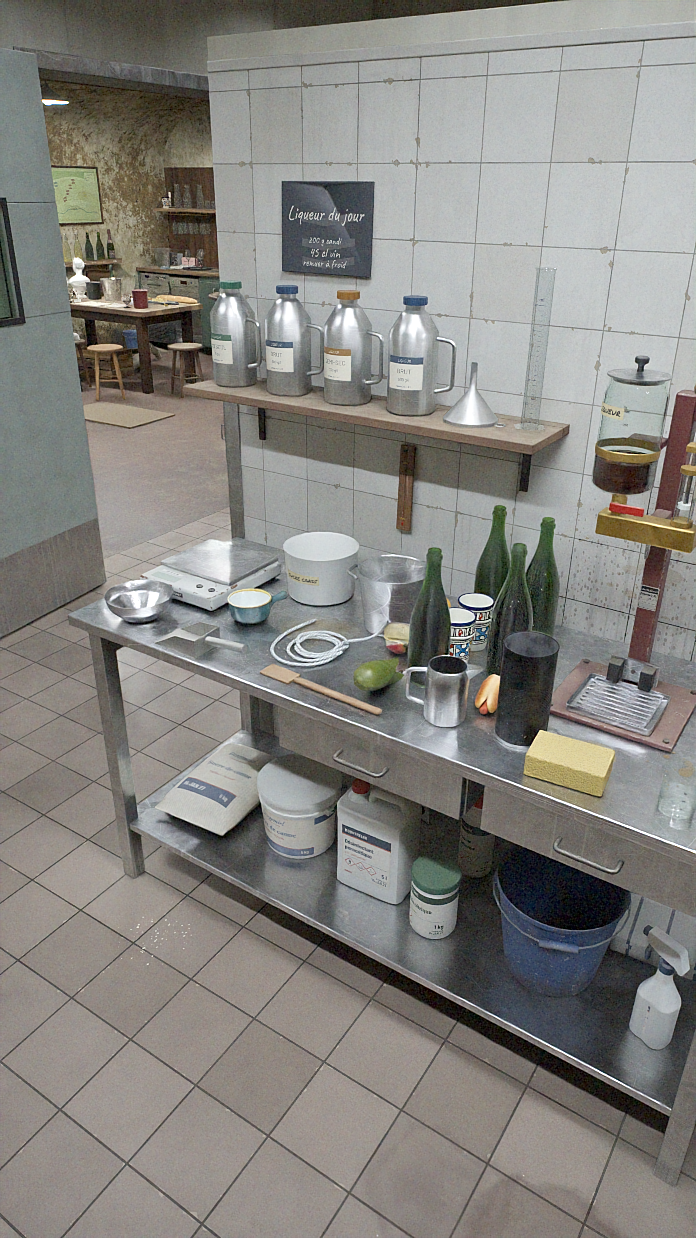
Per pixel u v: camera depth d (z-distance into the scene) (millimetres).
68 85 8085
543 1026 1808
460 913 2087
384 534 2258
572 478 1910
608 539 1917
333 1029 2023
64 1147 1768
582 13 1563
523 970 1870
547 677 1532
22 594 3775
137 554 4612
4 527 3604
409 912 2088
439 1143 1784
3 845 2573
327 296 2079
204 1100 1862
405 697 1754
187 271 9677
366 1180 1716
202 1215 1654
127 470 5967
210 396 2134
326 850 2280
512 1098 1874
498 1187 1707
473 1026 2034
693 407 1500
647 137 1577
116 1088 1885
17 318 3424
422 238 1890
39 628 3831
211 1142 1780
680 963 1660
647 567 1658
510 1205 1677
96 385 7842
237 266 2192
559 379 1840
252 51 1949
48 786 2827
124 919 2319
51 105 8356
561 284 1763
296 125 1954
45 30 3371
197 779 2411
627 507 1511
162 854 2546
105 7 3563
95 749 3015
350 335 1916
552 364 1836
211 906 2364
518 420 1888
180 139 9798
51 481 3782
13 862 2509
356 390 1976
